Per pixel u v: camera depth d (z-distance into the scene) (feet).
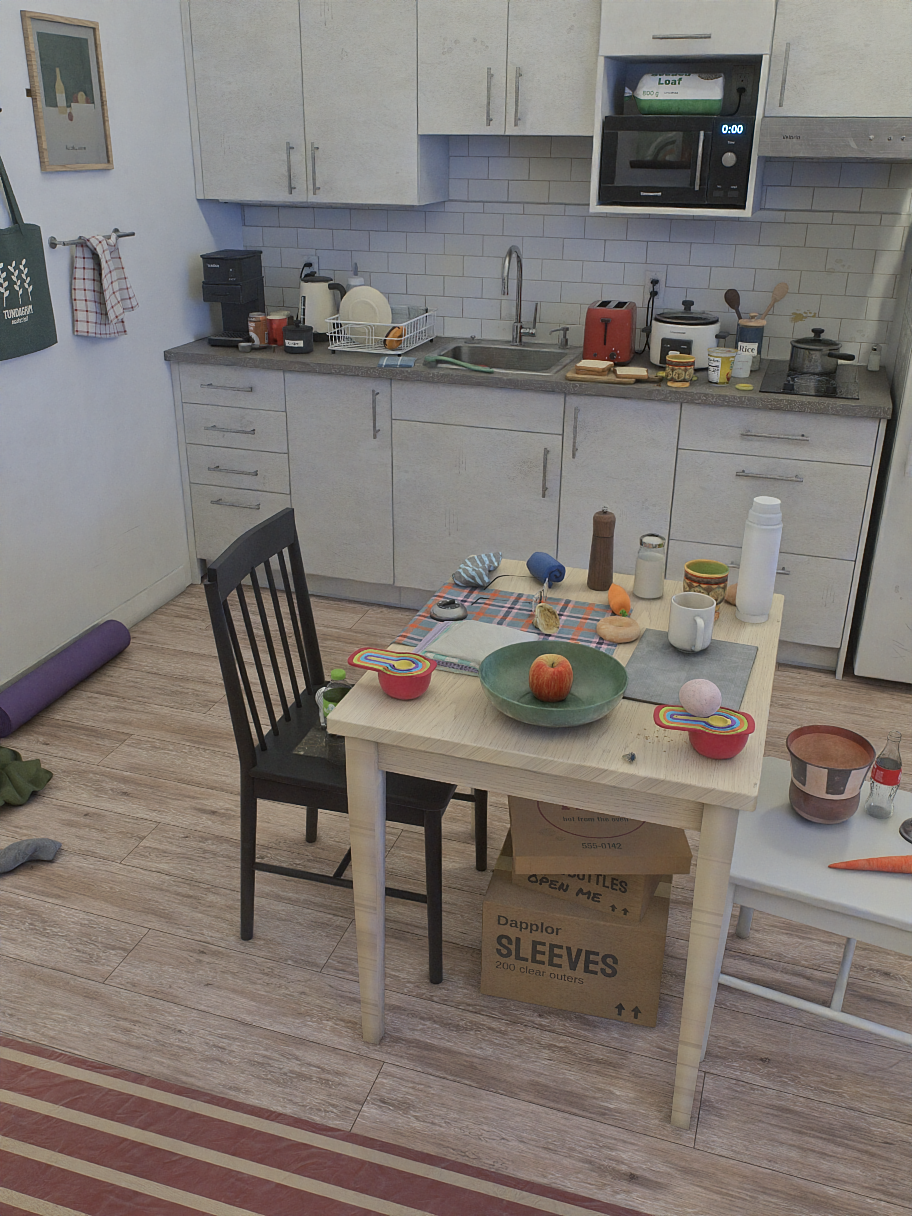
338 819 9.130
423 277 13.287
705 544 11.428
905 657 11.071
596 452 11.424
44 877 8.397
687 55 10.404
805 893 5.993
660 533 11.542
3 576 10.476
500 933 7.048
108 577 12.110
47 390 10.712
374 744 5.949
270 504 12.981
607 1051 6.854
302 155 12.112
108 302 10.899
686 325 11.443
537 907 6.927
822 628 11.370
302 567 7.864
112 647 11.624
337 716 5.881
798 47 10.182
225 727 10.515
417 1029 7.009
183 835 8.908
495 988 7.246
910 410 10.147
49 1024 7.024
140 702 10.959
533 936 6.988
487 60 11.107
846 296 11.840
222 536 13.387
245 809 7.256
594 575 7.475
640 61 11.301
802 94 10.320
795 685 11.403
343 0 11.334
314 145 12.025
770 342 12.278
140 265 11.881
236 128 12.237
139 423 12.270
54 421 10.875
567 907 6.930
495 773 5.809
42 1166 6.047
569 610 7.191
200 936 7.798
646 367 11.839
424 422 11.939
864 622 11.077
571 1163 6.109
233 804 9.321
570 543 11.921
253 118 12.130
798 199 11.624
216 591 6.676
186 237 12.654
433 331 13.513
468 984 7.381
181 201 12.457
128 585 12.503
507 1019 7.094
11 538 10.510
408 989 7.334
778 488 10.954
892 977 7.472
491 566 7.592
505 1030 7.007
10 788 9.213
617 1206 5.849
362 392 12.027
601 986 7.007
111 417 11.760
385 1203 5.855
